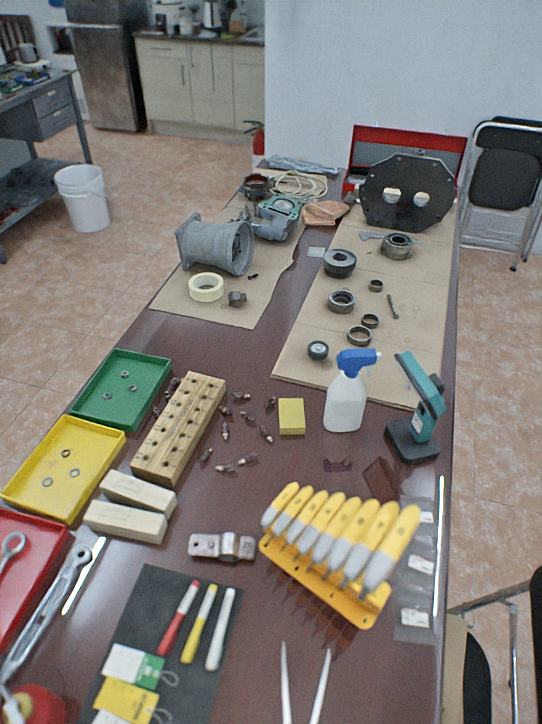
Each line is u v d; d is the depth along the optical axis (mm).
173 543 980
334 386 1100
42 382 2304
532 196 2881
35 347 2478
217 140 4575
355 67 2766
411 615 873
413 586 925
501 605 1603
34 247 3171
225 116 4333
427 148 2163
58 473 1089
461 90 2691
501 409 2226
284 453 1143
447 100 2746
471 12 2437
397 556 693
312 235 1867
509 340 2574
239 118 4310
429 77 2693
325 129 3054
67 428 1181
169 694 789
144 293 2822
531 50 2471
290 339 1415
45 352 2453
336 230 1898
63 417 1176
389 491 1074
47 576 927
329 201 1977
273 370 1324
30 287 2851
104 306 2729
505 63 2544
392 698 792
